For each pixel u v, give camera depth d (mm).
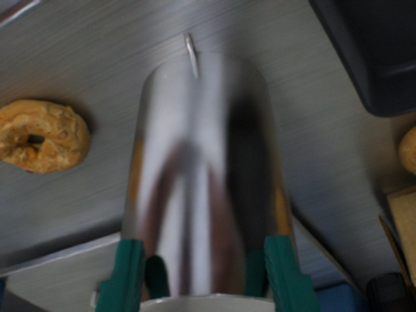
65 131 396
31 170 438
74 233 561
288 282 199
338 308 590
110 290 195
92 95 401
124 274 205
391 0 327
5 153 416
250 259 234
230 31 356
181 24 350
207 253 233
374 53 366
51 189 497
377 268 643
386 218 549
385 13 336
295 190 504
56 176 481
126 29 352
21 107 384
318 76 390
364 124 432
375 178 491
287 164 472
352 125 433
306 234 528
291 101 410
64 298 645
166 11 341
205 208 254
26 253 598
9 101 402
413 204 469
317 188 502
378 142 450
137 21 347
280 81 394
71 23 345
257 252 239
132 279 203
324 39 361
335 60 377
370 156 465
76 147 409
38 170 437
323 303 607
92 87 395
